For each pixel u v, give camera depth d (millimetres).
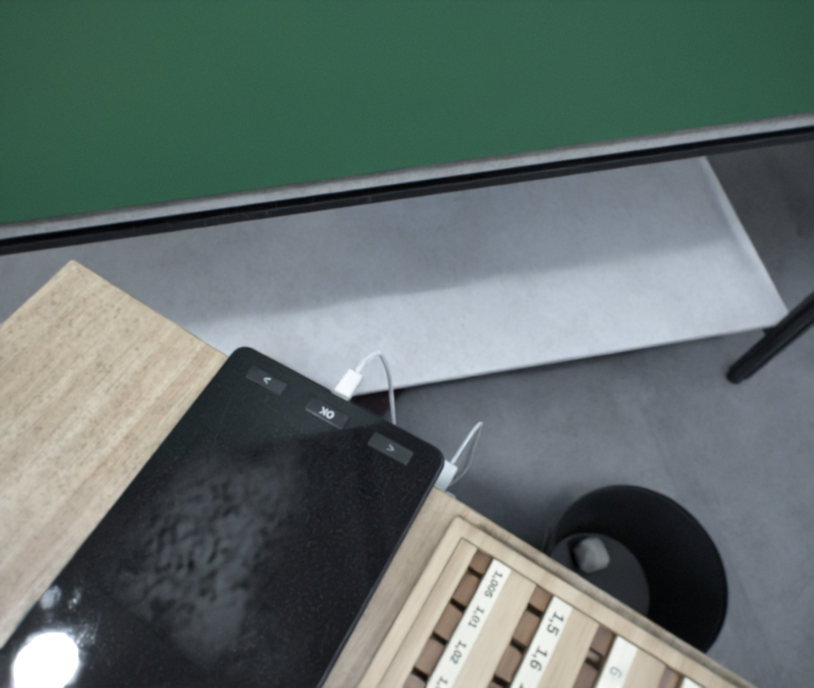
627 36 480
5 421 412
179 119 477
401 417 1366
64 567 362
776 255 1558
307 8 415
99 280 464
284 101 479
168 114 471
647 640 324
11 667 337
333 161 544
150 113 467
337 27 431
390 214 1339
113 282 1264
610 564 1213
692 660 320
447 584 340
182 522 372
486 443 1336
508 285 1251
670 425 1351
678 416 1360
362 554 363
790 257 1554
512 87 505
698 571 1029
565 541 1234
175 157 509
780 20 492
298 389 412
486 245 1298
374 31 439
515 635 333
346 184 581
